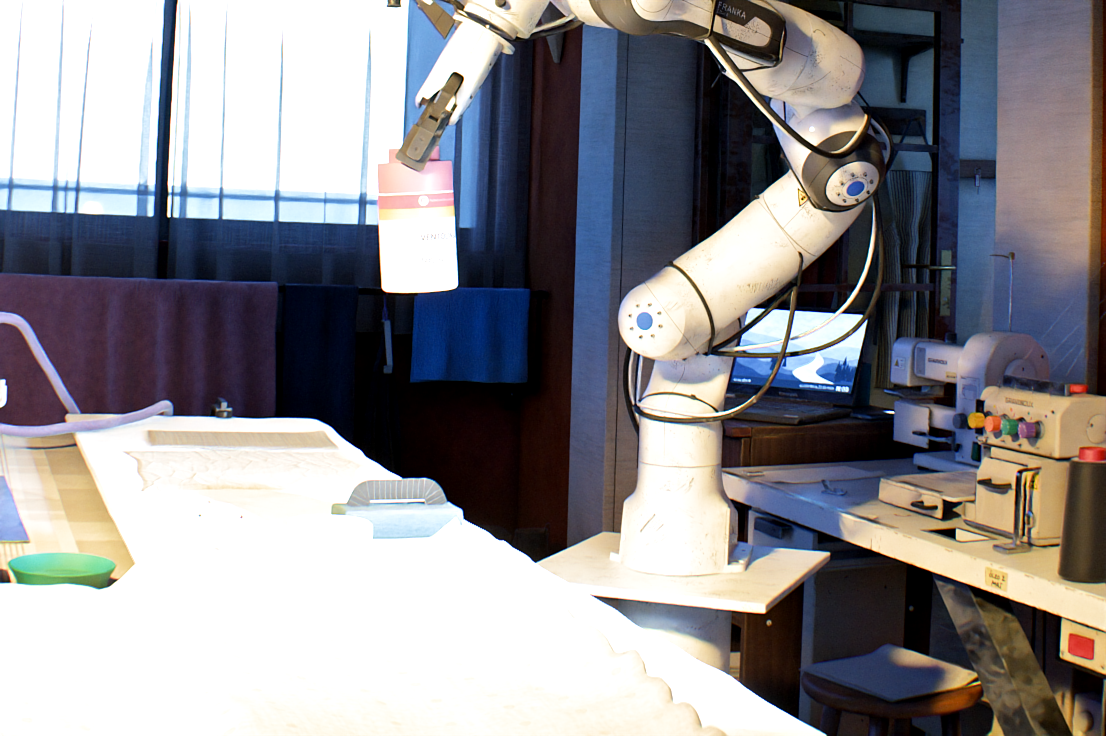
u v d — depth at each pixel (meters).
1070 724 2.945
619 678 0.952
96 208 5.326
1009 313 2.980
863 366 3.374
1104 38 3.077
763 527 2.745
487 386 5.911
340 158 5.677
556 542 5.541
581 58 5.611
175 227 5.467
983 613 2.236
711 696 1.124
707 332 2.081
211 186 5.512
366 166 5.704
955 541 2.302
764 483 2.805
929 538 2.325
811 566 2.137
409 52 5.809
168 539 1.576
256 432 2.343
